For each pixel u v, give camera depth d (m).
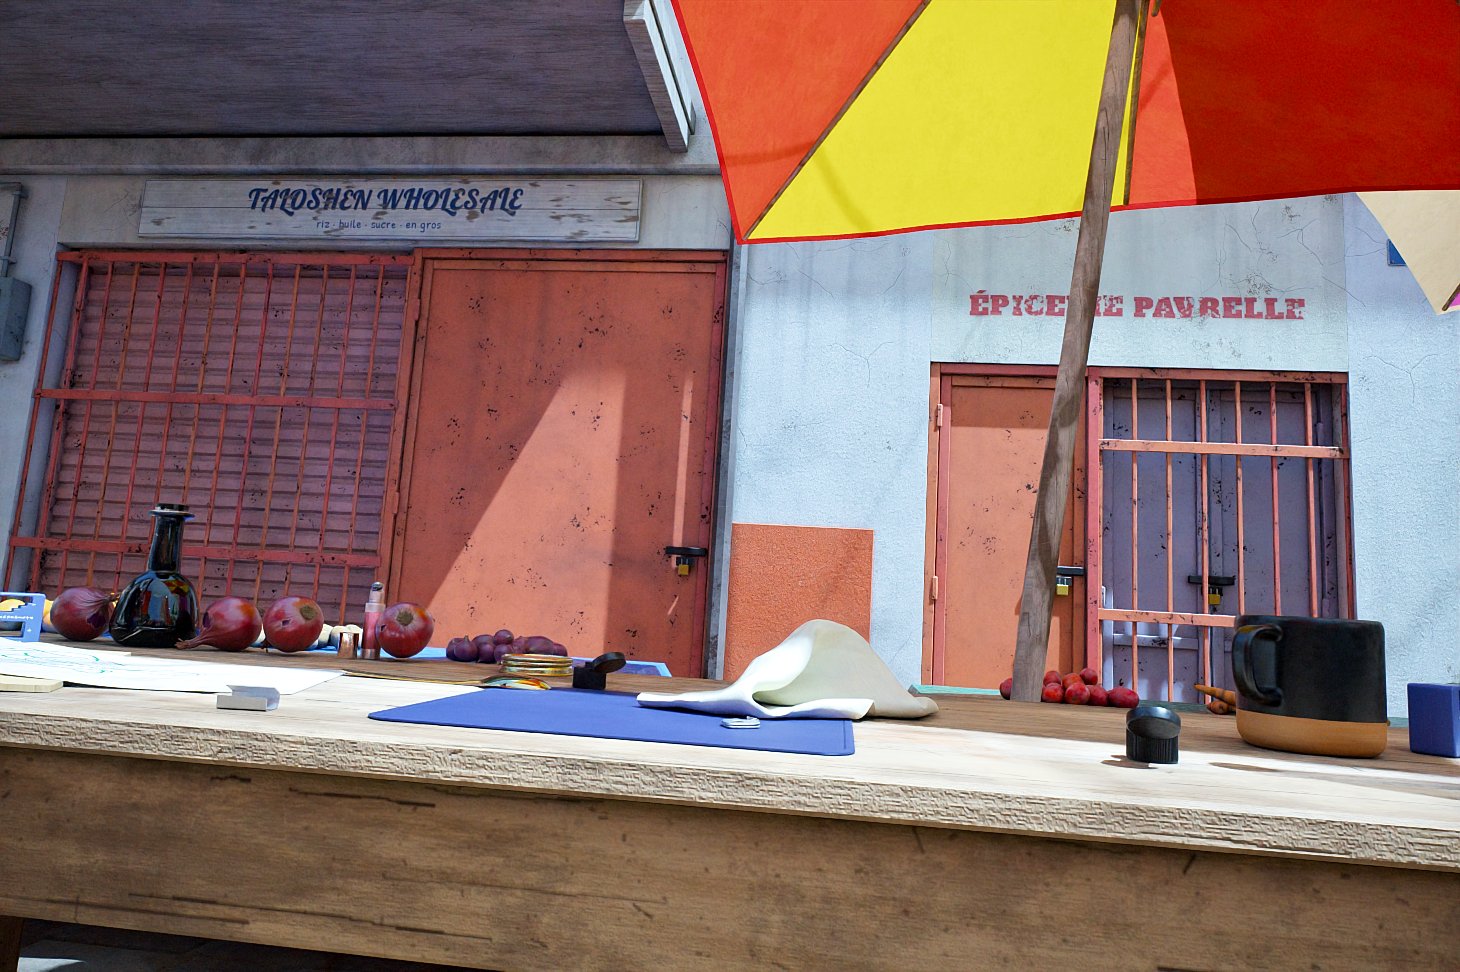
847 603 3.404
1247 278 3.416
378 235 3.834
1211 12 1.958
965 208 2.326
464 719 0.534
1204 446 3.359
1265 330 3.381
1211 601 3.363
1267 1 1.919
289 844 0.480
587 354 3.731
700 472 3.605
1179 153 2.166
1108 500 3.493
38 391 3.961
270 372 4.007
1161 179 2.221
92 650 0.808
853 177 2.341
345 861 0.475
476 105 3.611
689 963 0.448
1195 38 1.999
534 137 3.768
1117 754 0.561
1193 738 0.679
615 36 3.118
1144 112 2.133
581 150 3.734
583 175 3.794
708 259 3.699
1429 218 2.448
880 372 3.528
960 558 3.431
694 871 0.454
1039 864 0.436
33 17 3.208
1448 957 0.411
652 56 3.049
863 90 2.214
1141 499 3.491
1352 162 2.082
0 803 0.502
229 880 0.481
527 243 3.779
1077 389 1.439
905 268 3.576
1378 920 0.416
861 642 0.725
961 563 3.428
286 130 3.901
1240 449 3.342
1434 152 2.031
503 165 3.769
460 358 3.794
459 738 0.474
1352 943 0.416
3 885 0.495
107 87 3.642
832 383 3.544
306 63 3.391
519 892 0.463
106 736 0.484
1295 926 0.420
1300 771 0.535
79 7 3.135
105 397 3.919
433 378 3.795
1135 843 0.420
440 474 3.731
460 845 0.469
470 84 3.465
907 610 3.387
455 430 3.751
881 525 3.443
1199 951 0.423
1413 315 3.327
